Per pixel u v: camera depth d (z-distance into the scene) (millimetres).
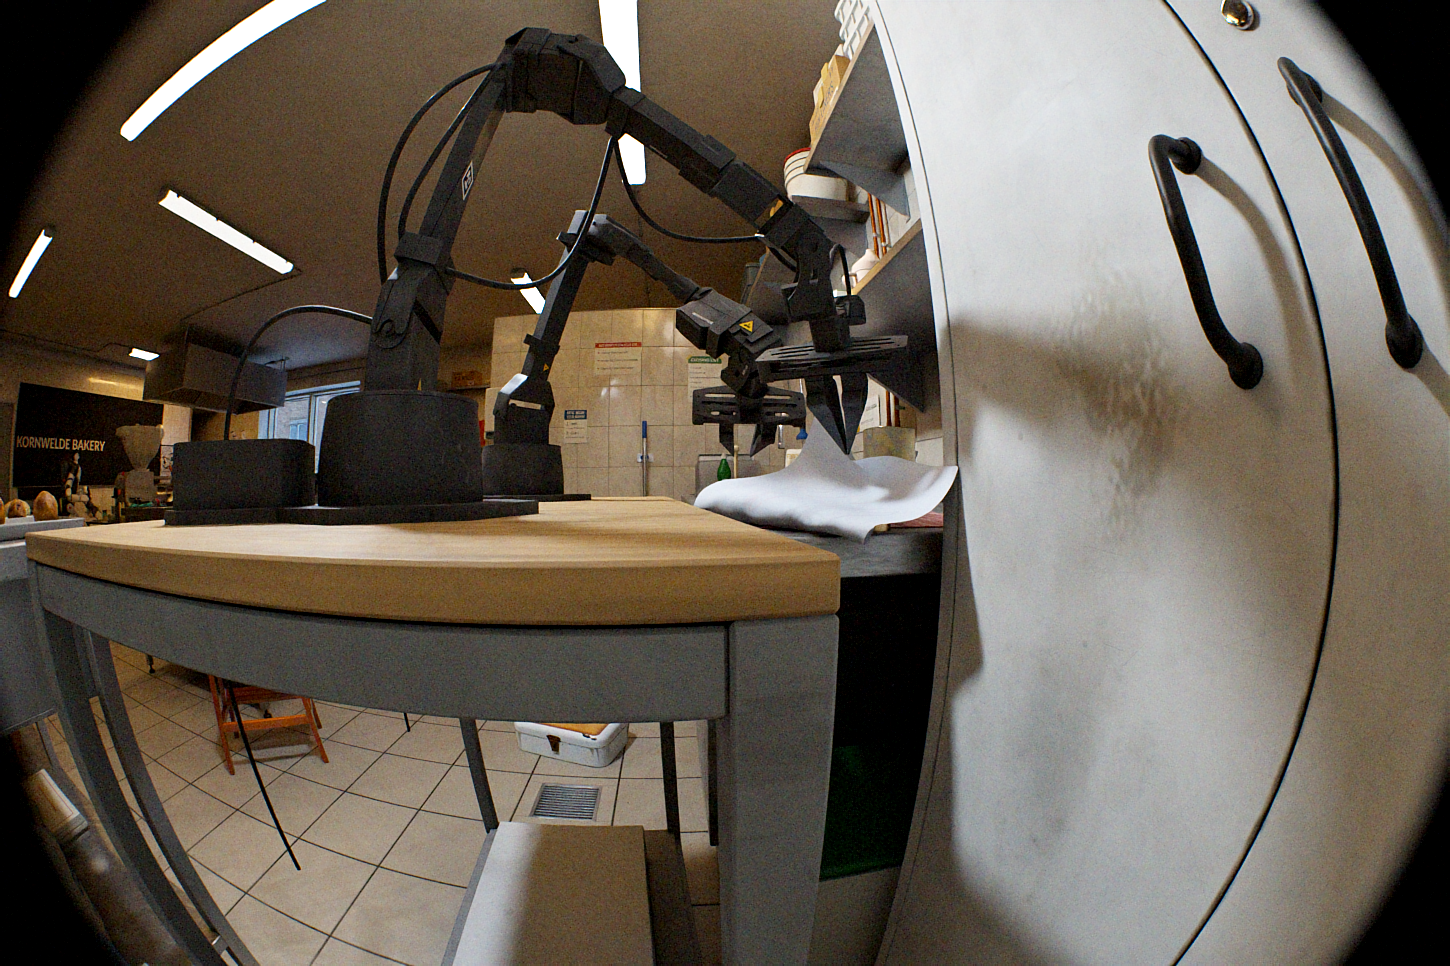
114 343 2030
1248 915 62
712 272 3959
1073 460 257
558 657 118
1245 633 126
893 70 402
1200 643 153
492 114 309
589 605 117
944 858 358
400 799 1115
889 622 905
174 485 179
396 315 269
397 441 266
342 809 968
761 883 128
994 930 254
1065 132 202
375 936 561
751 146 2200
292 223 2008
